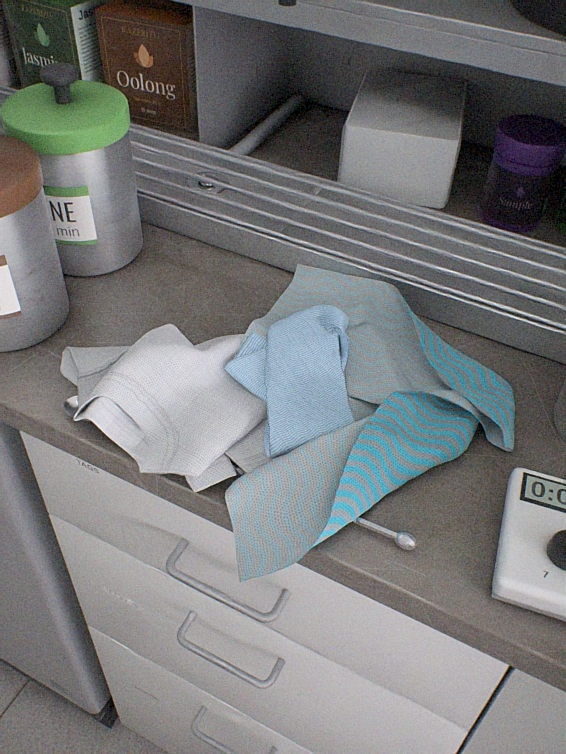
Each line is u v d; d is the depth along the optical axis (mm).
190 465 522
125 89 926
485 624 462
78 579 828
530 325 630
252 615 580
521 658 459
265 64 931
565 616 454
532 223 784
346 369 610
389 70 928
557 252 707
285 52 970
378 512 521
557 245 775
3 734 1250
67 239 674
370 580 487
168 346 569
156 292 695
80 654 1031
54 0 887
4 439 699
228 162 841
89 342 641
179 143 845
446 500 530
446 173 790
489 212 788
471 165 897
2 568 901
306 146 919
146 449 544
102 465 570
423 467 532
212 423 548
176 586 704
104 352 605
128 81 917
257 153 902
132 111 945
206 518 543
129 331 653
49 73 606
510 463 557
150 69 893
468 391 580
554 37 610
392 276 669
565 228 785
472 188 856
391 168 801
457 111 813
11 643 1131
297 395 578
